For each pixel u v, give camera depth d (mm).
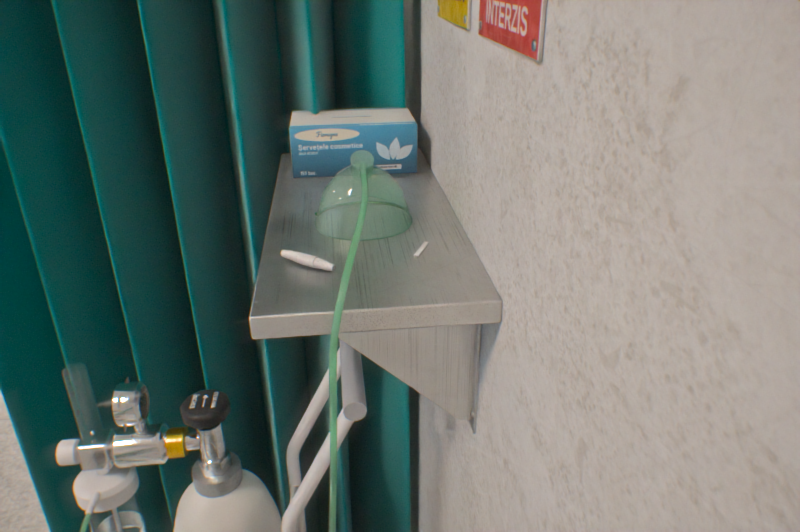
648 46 241
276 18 935
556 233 353
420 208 656
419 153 844
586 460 328
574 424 343
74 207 900
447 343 569
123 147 857
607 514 305
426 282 504
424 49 782
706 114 206
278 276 516
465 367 583
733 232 196
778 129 173
